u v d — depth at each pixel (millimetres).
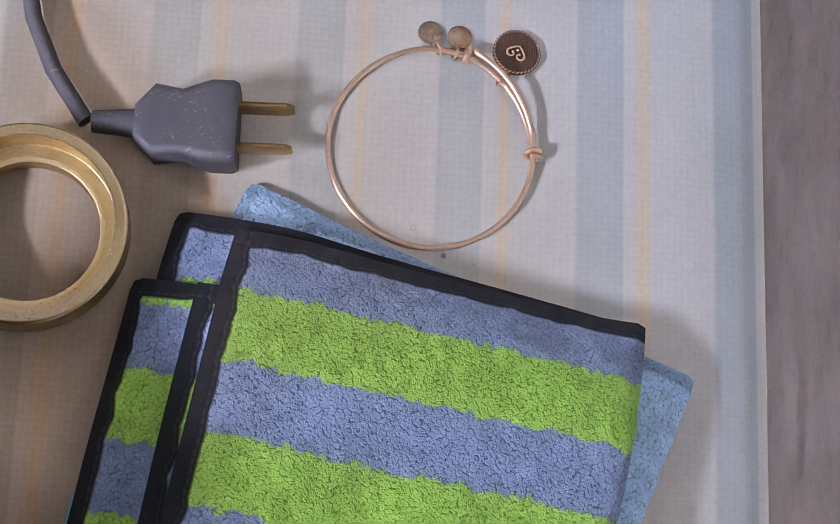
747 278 484
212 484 422
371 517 425
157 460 426
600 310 471
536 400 438
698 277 478
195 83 474
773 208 676
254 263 444
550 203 477
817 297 614
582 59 489
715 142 490
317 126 475
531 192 477
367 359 435
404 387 434
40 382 448
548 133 482
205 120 455
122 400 438
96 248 459
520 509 431
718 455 467
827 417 595
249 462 425
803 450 620
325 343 435
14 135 448
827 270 605
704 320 476
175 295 446
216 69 476
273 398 430
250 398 429
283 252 448
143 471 428
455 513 428
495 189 476
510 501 431
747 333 480
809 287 624
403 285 450
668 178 483
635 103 488
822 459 598
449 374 437
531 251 472
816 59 631
